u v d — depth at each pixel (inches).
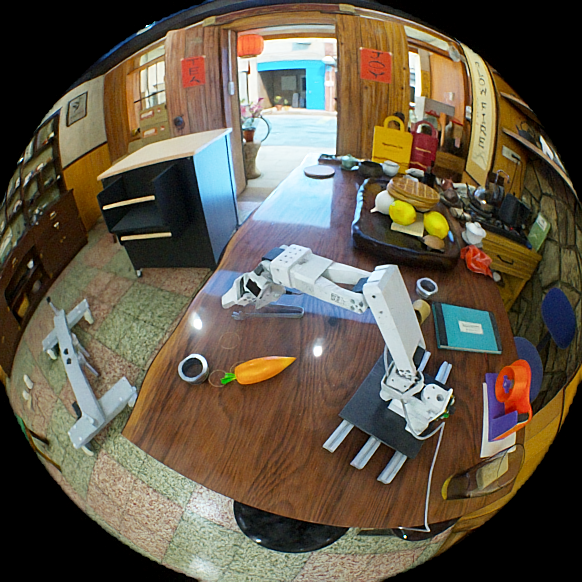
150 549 16.04
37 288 64.23
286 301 23.45
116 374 48.18
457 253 24.92
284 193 39.81
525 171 34.41
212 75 62.56
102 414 34.10
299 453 14.14
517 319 43.14
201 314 22.53
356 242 27.55
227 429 15.30
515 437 11.22
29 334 52.74
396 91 55.44
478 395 15.40
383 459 13.32
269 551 23.37
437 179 47.12
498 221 35.15
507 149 33.35
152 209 51.65
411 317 11.40
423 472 12.03
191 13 26.71
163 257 65.14
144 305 63.74
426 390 12.78
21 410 27.45
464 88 45.34
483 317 20.45
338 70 58.02
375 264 26.89
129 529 19.36
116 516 21.06
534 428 16.42
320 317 22.08
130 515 23.37
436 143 42.58
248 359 19.32
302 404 16.68
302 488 12.33
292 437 14.97
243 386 17.70
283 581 15.77
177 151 45.29
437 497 10.17
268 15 40.43
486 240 37.32
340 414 15.01
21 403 30.01
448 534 17.87
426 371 17.76
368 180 38.81
